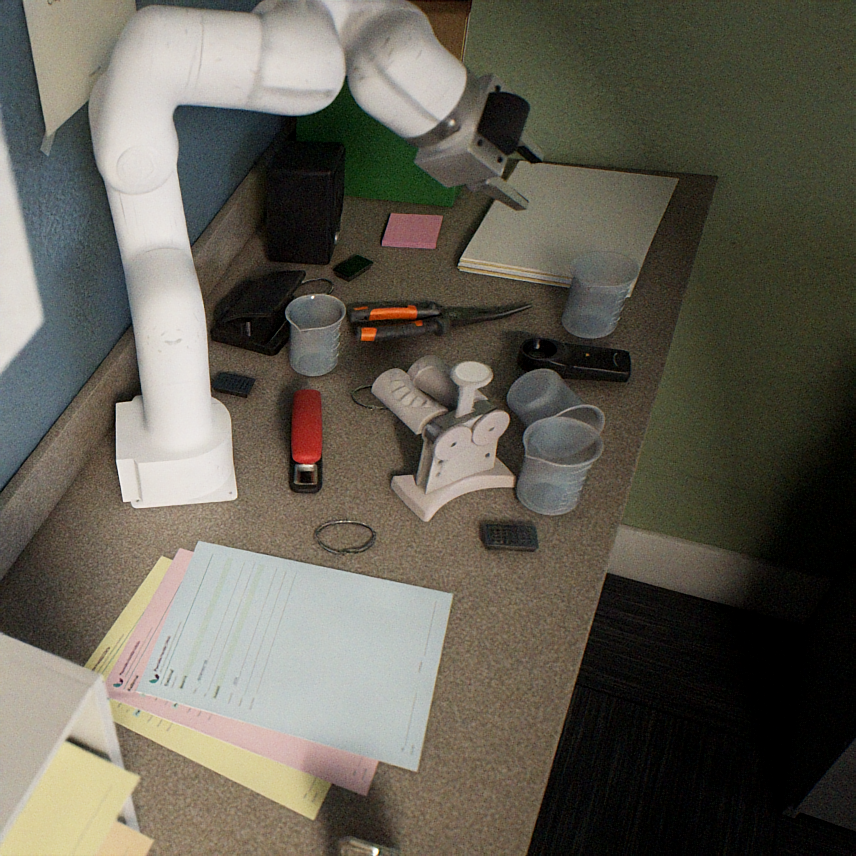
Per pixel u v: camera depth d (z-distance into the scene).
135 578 1.123
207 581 1.095
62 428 1.194
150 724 0.988
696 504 1.821
